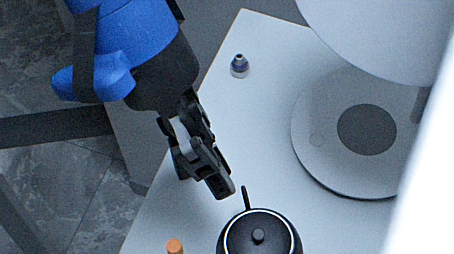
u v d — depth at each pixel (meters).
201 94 0.913
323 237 0.857
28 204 1.786
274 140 0.898
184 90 0.606
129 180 1.763
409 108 0.916
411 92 0.925
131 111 1.455
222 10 1.069
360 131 0.895
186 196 0.859
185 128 0.618
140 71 0.577
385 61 0.617
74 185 1.818
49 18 2.002
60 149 1.851
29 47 1.960
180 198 0.858
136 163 1.683
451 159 0.081
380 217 0.874
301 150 0.877
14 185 1.801
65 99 0.577
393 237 0.078
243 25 0.959
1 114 1.873
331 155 0.879
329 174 0.869
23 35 1.973
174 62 0.589
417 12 0.585
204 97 0.911
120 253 0.825
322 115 0.898
